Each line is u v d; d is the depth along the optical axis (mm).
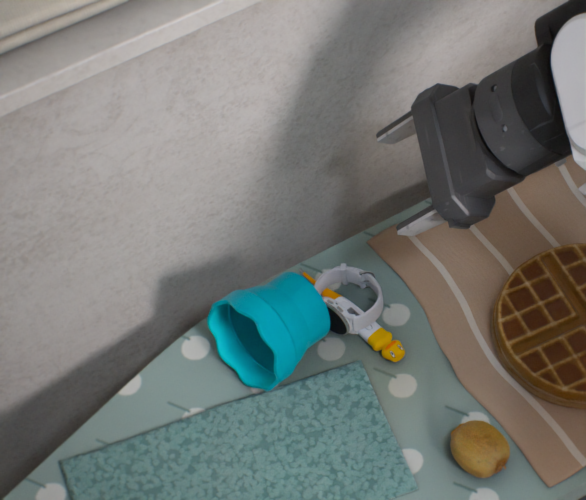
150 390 1565
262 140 1552
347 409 1548
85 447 1530
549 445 1527
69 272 1534
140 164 1478
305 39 1479
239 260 1676
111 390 1719
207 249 1631
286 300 1527
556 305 1574
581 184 1705
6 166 1382
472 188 1326
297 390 1560
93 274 1557
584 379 1524
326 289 1622
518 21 1644
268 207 1637
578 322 1566
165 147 1480
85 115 1390
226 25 1407
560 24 1274
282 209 1653
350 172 1672
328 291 1620
